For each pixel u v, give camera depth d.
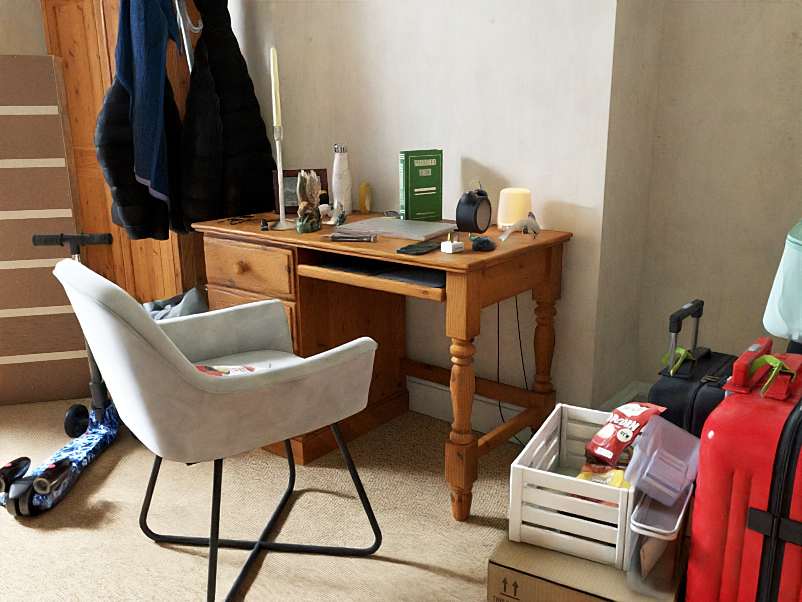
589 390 2.302
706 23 2.206
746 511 1.119
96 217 3.685
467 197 2.059
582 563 1.332
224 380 1.466
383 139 2.612
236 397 1.480
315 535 1.973
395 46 2.493
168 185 2.745
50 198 2.704
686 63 2.265
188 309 3.073
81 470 2.267
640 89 2.222
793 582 1.096
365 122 2.648
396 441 2.519
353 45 2.608
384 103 2.575
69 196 2.717
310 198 2.225
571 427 1.639
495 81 2.281
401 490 2.198
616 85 2.083
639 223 2.390
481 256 1.861
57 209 2.719
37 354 2.834
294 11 2.753
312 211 2.241
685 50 2.259
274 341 2.022
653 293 2.485
